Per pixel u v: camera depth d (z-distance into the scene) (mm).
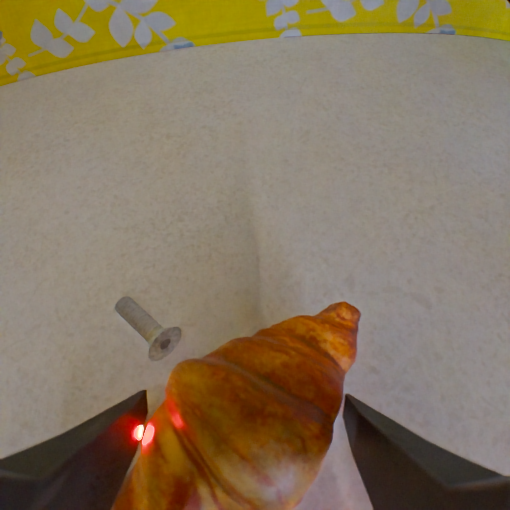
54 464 64
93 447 77
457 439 118
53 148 225
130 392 136
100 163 212
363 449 94
